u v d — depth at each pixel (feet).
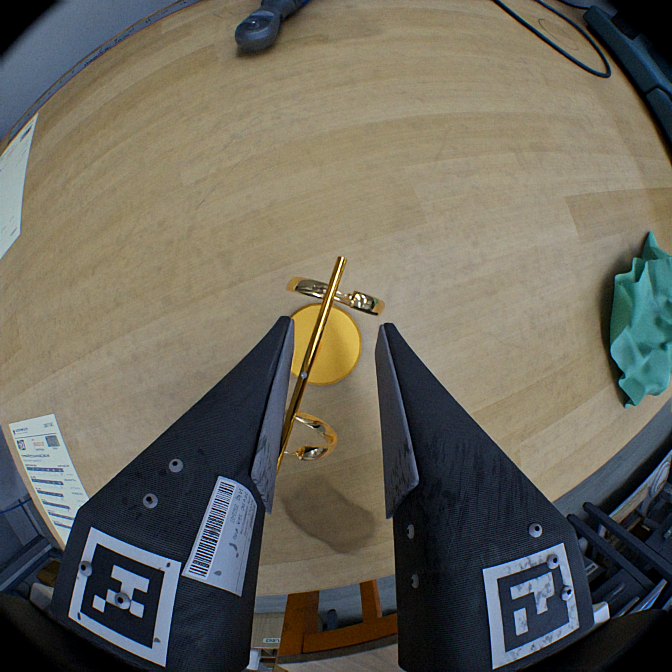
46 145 0.526
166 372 0.570
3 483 0.755
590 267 0.547
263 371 0.225
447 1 0.485
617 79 0.477
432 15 0.496
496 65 0.510
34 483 0.605
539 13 0.463
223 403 0.190
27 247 0.551
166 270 0.556
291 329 0.292
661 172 0.510
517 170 0.535
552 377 0.565
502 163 0.535
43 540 3.421
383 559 0.597
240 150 0.539
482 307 0.557
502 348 0.562
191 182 0.544
